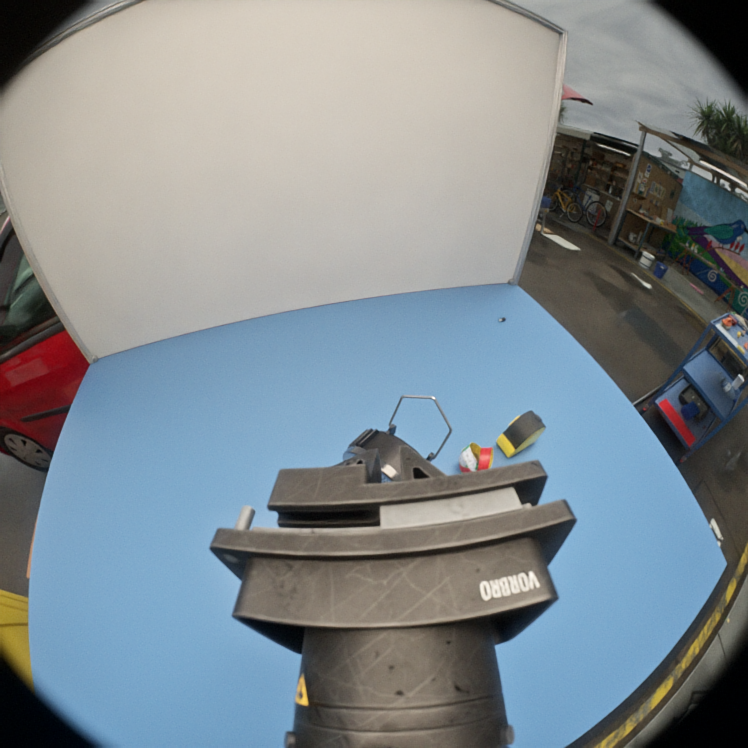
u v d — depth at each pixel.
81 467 0.458
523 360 0.724
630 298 2.753
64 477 0.429
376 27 0.348
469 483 0.077
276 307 0.844
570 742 0.123
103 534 0.367
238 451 0.535
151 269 0.621
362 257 0.808
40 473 1.087
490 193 0.741
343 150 0.573
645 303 2.719
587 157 6.424
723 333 0.822
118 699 0.146
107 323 0.664
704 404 1.345
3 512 0.785
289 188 0.608
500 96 0.513
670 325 2.410
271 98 0.434
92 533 0.361
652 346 2.081
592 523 0.412
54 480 0.416
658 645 0.197
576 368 0.706
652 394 1.649
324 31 0.338
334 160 0.587
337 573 0.061
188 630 0.287
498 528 0.062
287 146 0.530
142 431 0.549
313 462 0.527
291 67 0.390
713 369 1.157
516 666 0.258
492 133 0.598
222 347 0.752
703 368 1.161
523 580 0.051
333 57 0.393
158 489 0.459
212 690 0.220
